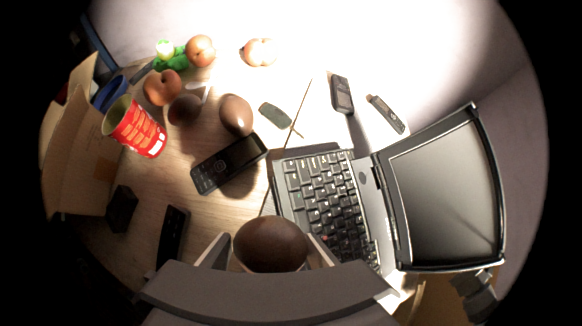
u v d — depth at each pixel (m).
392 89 0.410
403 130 0.307
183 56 0.235
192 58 0.234
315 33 0.283
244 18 0.242
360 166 0.219
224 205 0.188
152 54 0.272
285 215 0.174
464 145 0.095
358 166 0.218
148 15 0.134
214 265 0.054
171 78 0.184
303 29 0.275
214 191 0.192
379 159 0.215
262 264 0.071
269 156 0.230
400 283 0.173
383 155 0.208
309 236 0.099
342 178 0.208
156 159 0.183
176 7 0.157
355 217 0.190
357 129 0.285
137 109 0.115
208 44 0.231
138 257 0.107
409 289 0.165
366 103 0.329
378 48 0.283
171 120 0.179
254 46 0.241
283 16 0.242
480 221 0.062
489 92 0.178
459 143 0.102
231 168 0.197
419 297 0.224
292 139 0.245
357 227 0.185
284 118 0.248
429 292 0.258
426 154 0.146
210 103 0.246
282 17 0.245
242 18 0.241
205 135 0.221
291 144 0.241
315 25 0.260
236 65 0.301
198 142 0.213
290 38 0.304
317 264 0.074
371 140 0.283
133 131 0.115
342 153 0.224
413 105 0.451
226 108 0.185
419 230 0.143
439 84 0.305
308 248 0.096
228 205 0.189
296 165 0.204
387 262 0.163
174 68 0.251
